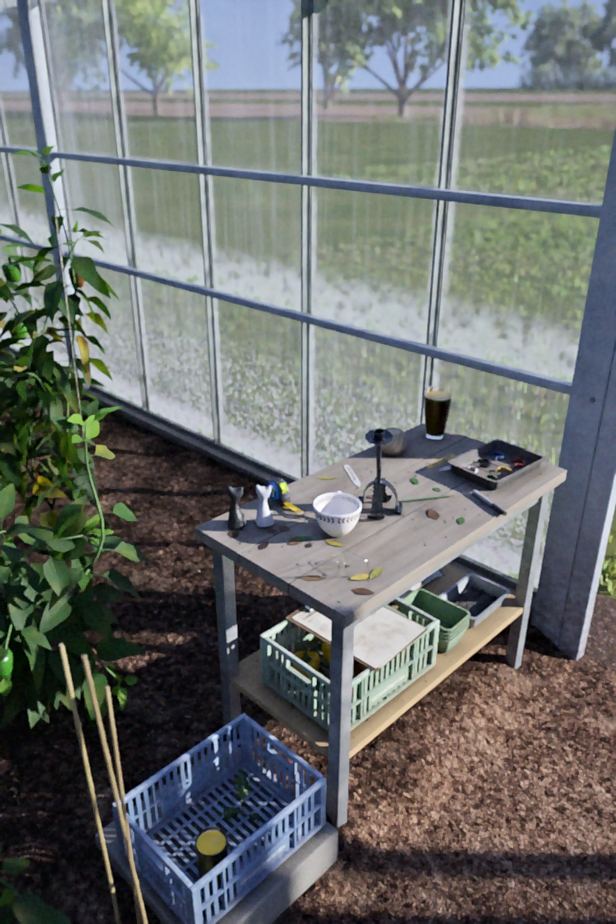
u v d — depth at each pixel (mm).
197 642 2574
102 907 1705
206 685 2391
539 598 2635
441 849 1963
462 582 2450
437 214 2509
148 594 2805
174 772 1822
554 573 2557
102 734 1263
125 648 2046
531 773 2183
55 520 2744
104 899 1719
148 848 1663
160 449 3989
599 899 1841
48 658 1957
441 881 1882
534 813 2060
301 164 2861
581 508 2404
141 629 2608
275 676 2038
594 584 2485
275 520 1948
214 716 2265
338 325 2941
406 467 2230
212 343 3646
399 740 2190
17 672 1834
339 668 1715
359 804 2013
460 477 2171
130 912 1689
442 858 1940
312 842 1814
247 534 1886
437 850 1960
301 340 3168
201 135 3237
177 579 2875
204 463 3814
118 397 4465
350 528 1848
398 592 1723
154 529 3234
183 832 1822
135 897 1561
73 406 2553
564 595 2557
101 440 4062
